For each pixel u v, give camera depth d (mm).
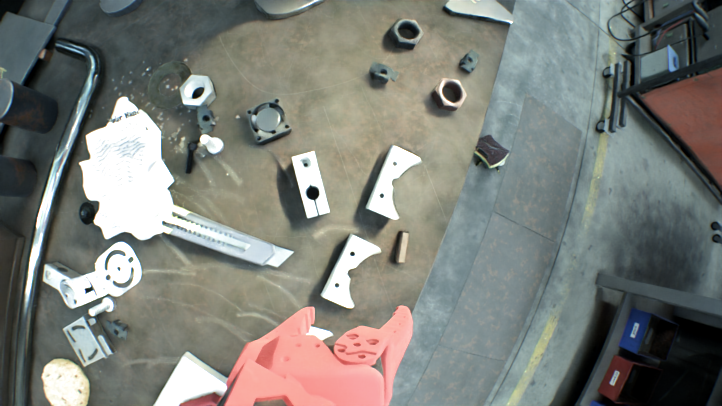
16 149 238
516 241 1233
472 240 1207
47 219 234
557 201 1268
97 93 256
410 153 279
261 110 268
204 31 273
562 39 1305
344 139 291
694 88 842
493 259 1217
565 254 1276
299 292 283
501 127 1234
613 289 1211
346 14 293
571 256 1282
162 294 265
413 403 1166
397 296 295
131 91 262
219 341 272
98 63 242
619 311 1087
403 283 296
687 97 909
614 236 1330
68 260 249
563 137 1280
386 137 296
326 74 289
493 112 1230
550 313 1263
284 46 284
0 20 214
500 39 317
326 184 288
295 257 283
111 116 259
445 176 303
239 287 276
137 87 263
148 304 262
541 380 1260
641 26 1302
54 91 246
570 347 1285
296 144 285
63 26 246
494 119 1230
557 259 1269
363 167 293
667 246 1415
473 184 1211
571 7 1328
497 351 1219
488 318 1213
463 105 307
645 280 1376
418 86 301
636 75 1216
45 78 244
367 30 295
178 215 258
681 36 1009
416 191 299
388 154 278
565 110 1290
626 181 1350
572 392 1294
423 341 1176
